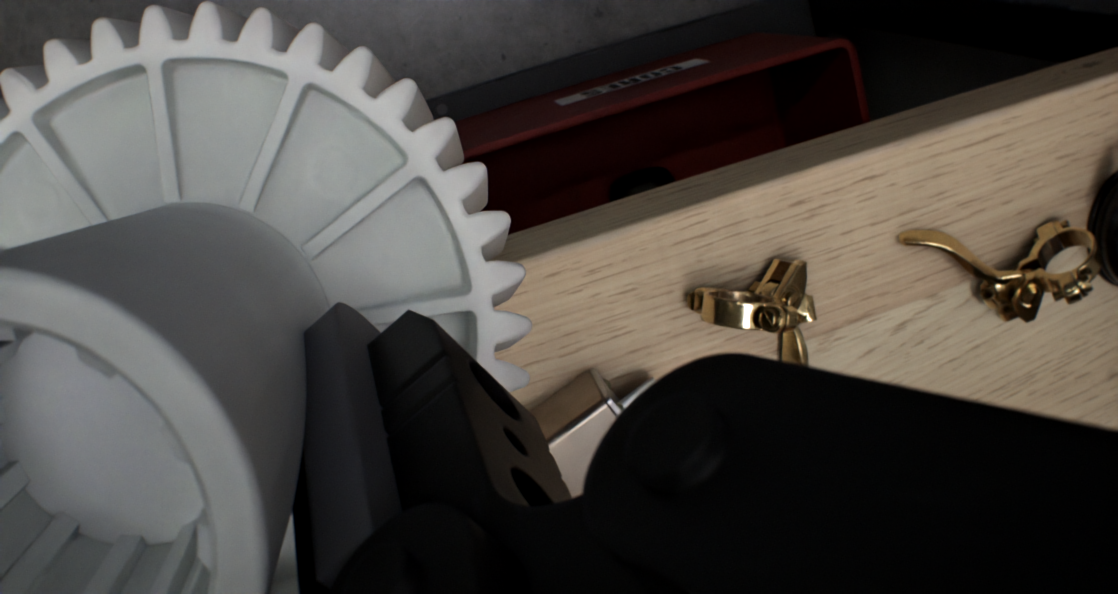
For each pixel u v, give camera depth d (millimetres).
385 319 126
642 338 380
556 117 924
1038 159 386
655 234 370
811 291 386
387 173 130
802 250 381
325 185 127
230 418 54
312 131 128
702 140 1147
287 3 1172
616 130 1128
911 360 402
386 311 126
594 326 376
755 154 1161
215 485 53
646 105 1125
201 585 61
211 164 123
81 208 119
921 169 379
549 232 388
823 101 1018
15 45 1129
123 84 124
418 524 60
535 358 376
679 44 1119
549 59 1241
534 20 1225
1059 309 408
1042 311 407
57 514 84
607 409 354
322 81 122
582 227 382
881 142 379
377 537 62
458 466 71
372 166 130
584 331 376
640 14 1242
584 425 354
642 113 1127
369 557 58
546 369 378
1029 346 411
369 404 82
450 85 1231
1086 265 363
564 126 902
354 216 125
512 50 1231
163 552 84
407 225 131
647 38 1112
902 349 400
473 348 131
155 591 71
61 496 84
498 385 92
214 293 70
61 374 83
